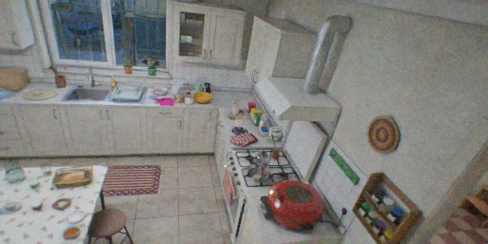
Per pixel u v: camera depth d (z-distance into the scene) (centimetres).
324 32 186.9
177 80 372.0
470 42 112.0
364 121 172.4
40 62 319.8
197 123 352.0
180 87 377.1
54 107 296.4
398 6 145.6
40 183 207.9
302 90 213.2
